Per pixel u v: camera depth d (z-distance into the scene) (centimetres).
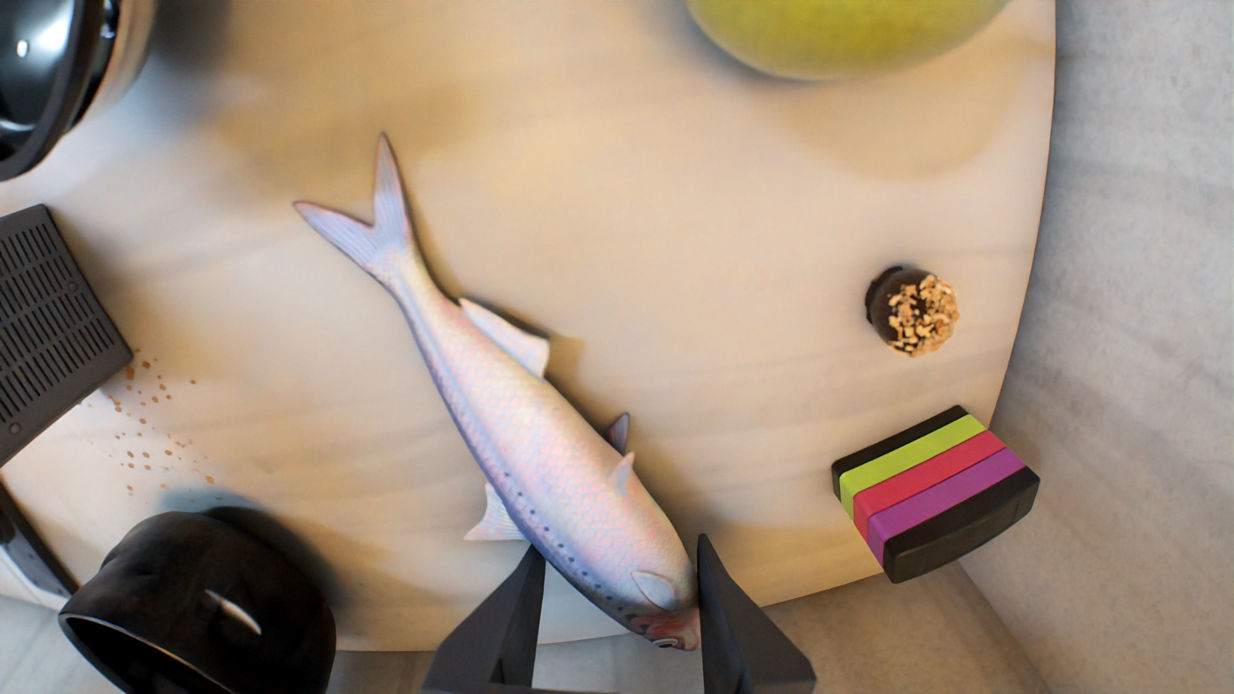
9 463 15.5
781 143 13.0
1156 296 10.6
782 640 12.5
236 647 13.0
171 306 13.2
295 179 12.1
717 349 15.9
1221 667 6.5
